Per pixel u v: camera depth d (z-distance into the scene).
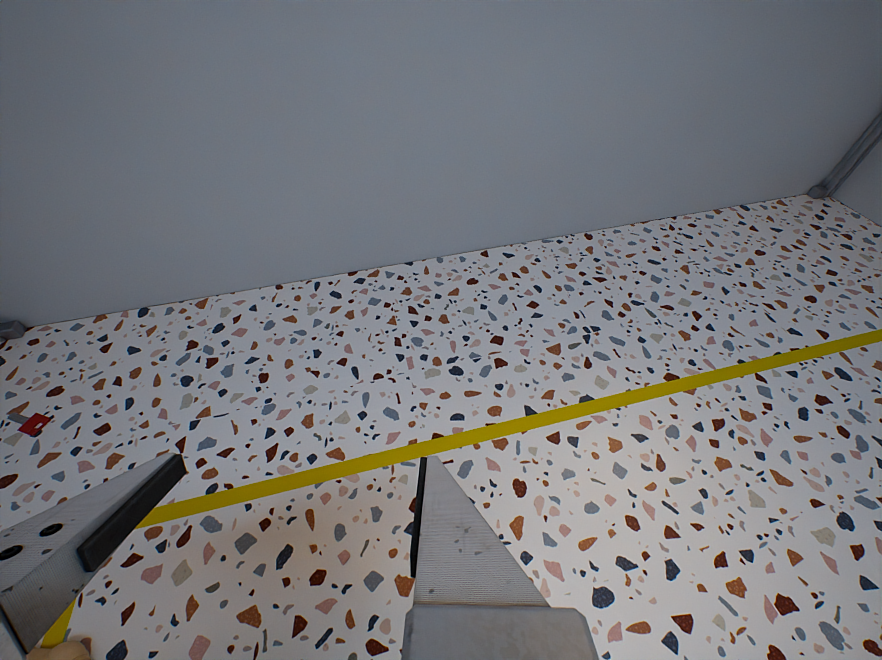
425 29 0.386
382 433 0.426
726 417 0.437
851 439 0.420
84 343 0.509
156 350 0.501
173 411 0.444
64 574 0.080
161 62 0.354
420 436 0.424
